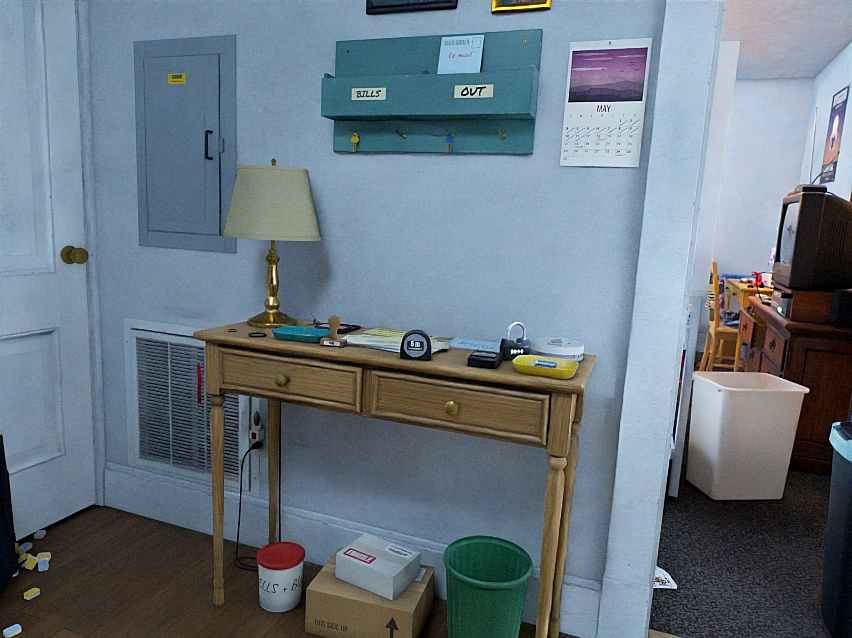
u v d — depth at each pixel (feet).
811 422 9.660
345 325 5.602
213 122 6.207
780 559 7.054
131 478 7.274
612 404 5.201
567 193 5.094
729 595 6.299
